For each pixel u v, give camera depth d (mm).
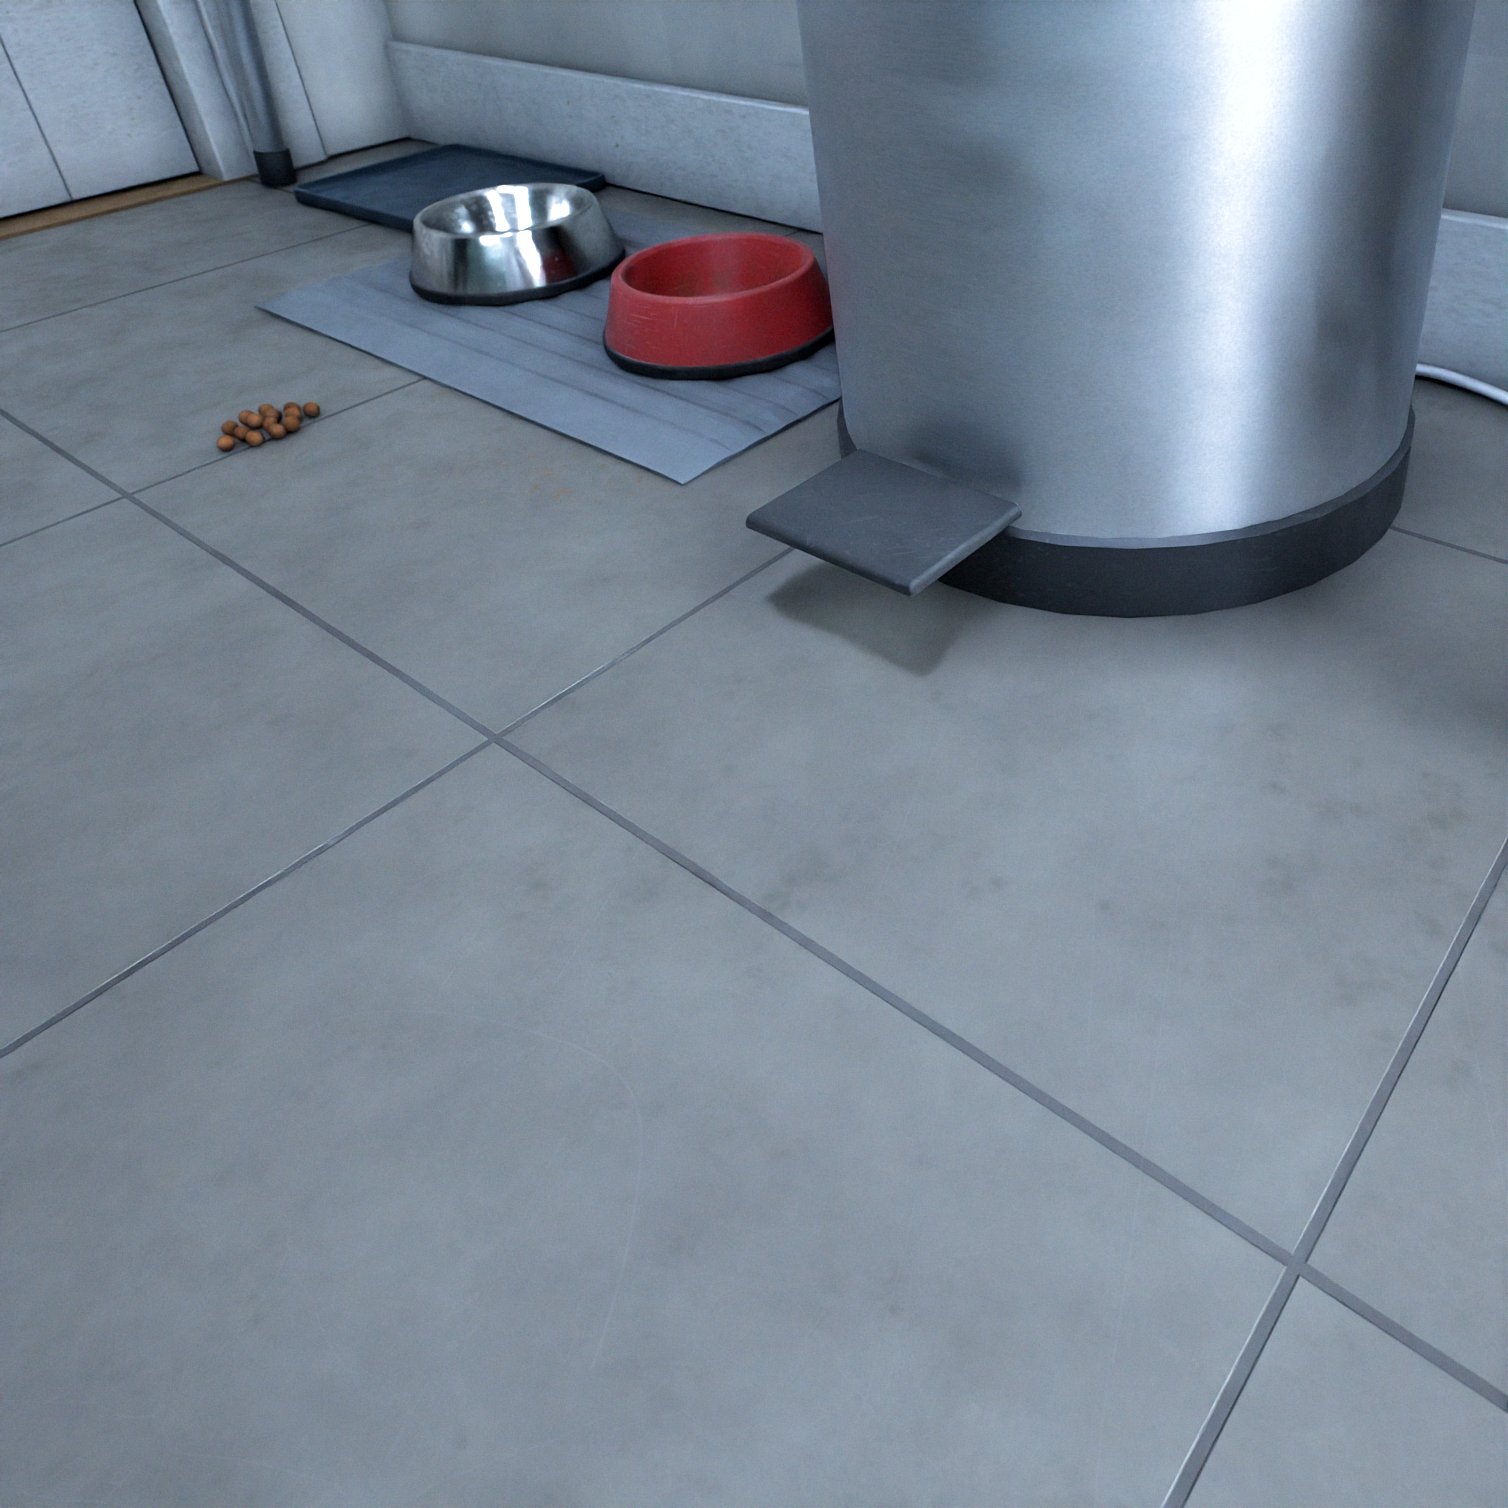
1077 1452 260
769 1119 327
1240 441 478
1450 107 470
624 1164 318
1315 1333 278
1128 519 492
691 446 642
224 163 1128
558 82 1065
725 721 465
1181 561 499
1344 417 497
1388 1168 310
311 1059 347
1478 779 426
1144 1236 298
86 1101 338
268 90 1088
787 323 721
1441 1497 251
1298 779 429
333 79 1183
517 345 764
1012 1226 301
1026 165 423
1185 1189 307
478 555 572
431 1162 320
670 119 997
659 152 1025
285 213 1050
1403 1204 302
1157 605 510
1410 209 469
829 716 466
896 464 514
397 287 865
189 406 723
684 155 1007
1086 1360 275
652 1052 345
